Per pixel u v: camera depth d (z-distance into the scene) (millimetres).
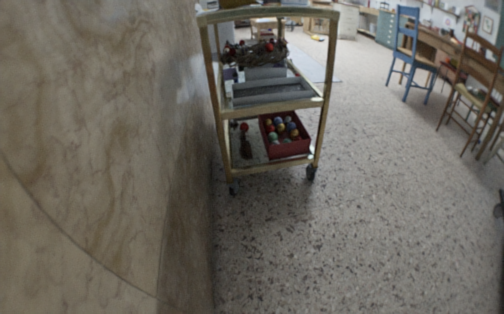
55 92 99
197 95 804
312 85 713
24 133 66
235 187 849
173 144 441
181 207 440
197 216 575
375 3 3813
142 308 187
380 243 634
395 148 1014
